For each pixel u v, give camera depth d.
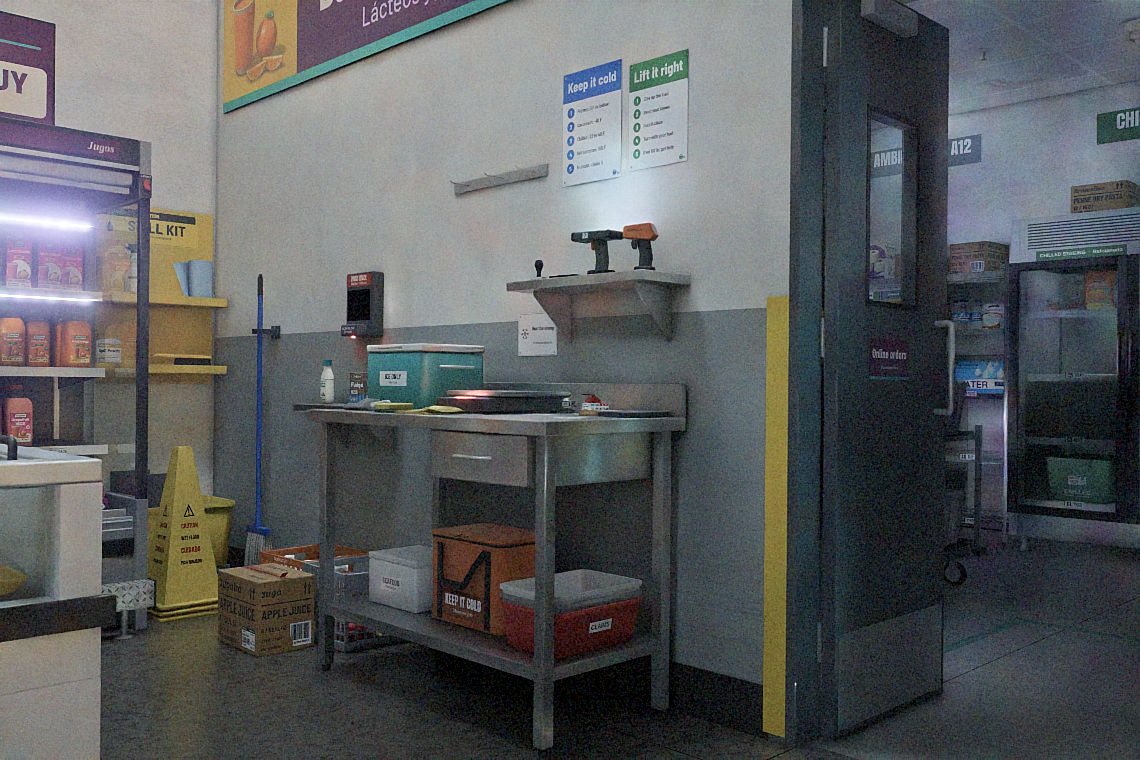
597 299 3.360
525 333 3.608
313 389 4.640
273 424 4.901
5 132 3.699
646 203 3.209
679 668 3.098
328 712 3.067
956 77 6.419
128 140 4.010
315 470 4.622
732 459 2.965
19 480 1.685
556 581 3.118
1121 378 5.729
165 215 5.157
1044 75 6.360
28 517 1.848
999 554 6.072
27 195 4.578
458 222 3.889
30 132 3.757
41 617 1.691
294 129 4.778
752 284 2.919
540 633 2.709
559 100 3.496
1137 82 6.449
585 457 2.884
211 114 5.338
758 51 2.910
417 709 3.103
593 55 3.381
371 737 2.856
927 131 3.199
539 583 2.713
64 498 1.734
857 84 2.904
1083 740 2.887
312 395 4.646
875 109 2.967
